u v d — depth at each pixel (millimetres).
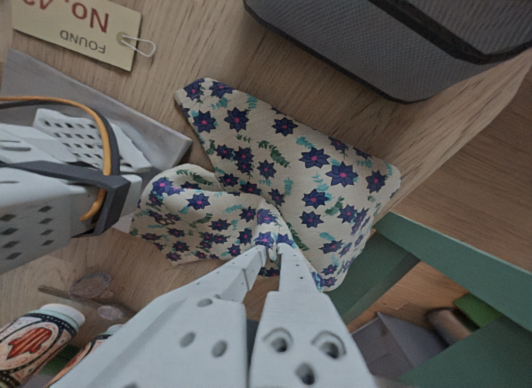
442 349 1130
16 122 136
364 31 82
